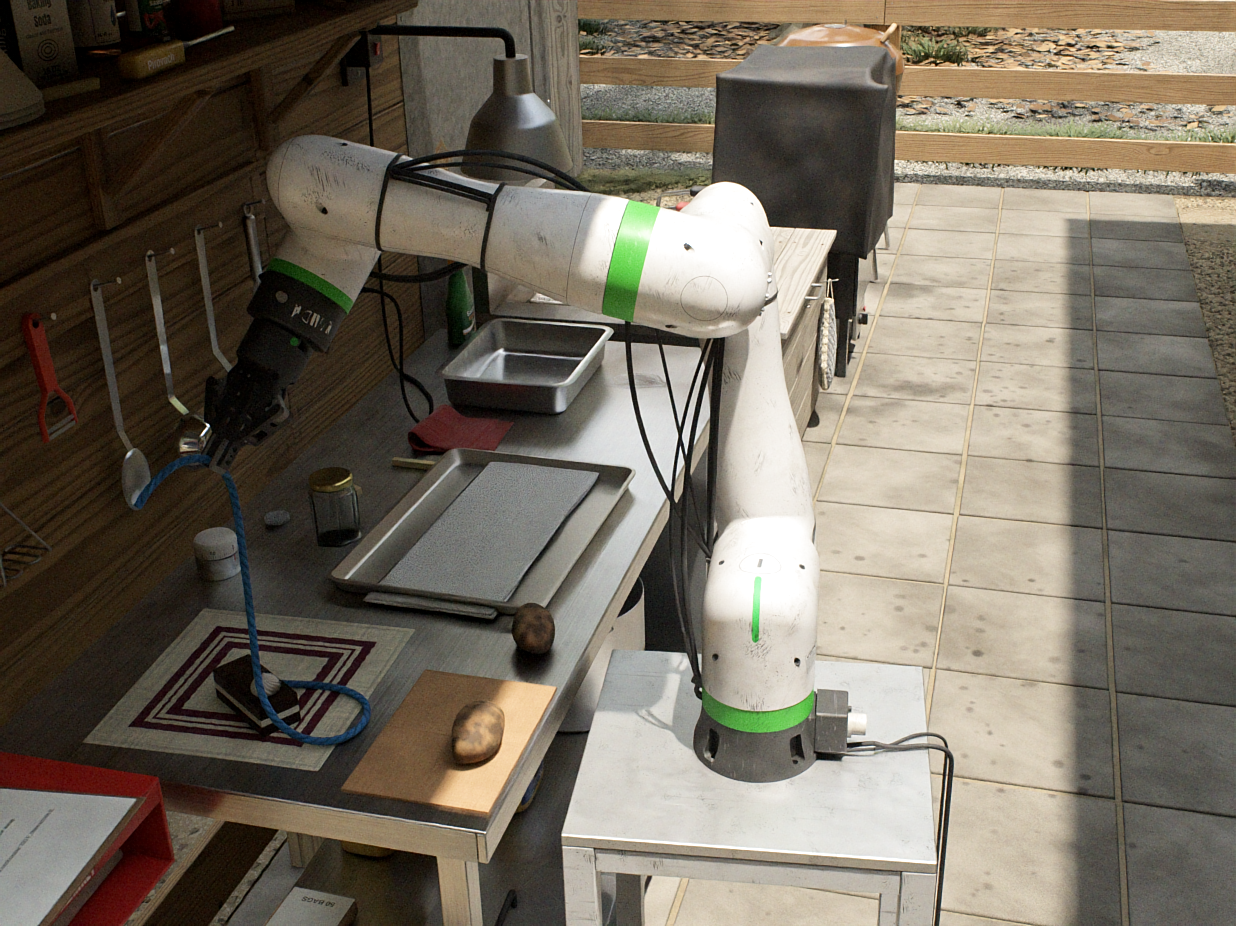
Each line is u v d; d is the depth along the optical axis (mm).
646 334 2990
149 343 2060
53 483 1880
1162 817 2976
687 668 1951
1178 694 3367
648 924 2731
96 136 1867
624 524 2238
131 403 2032
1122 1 6879
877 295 5940
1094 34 11109
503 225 1508
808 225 4904
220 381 1680
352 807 1638
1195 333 5471
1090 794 3052
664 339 2984
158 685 1865
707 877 1651
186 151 2105
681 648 3215
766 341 1725
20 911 1415
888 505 4255
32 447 1832
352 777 1680
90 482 1957
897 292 5966
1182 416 4788
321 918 2427
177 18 1845
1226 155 7049
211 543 2084
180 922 2294
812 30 5884
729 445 1777
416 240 1530
